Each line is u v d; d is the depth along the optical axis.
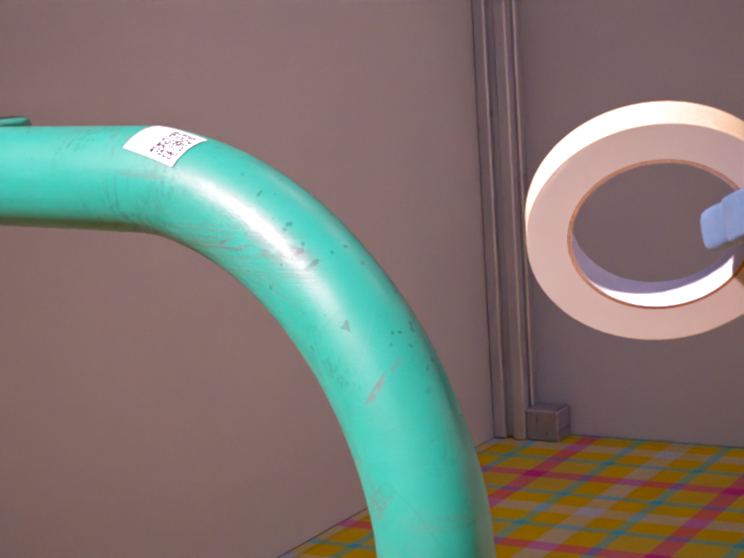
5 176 0.423
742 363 1.346
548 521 1.199
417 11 1.304
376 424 0.357
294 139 1.160
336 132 1.207
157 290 1.032
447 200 1.355
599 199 1.385
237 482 1.111
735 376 1.351
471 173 1.390
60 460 0.959
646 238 1.370
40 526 0.946
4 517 0.921
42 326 0.943
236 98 1.099
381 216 1.265
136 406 1.018
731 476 1.281
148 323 1.026
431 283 1.335
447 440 0.358
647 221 1.367
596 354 1.409
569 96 1.383
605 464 1.335
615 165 0.707
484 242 1.412
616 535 1.158
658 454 1.355
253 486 1.128
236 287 1.105
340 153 1.212
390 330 0.361
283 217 0.372
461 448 0.360
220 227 0.377
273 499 1.149
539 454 1.377
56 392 0.955
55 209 0.415
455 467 0.358
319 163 1.188
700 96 1.327
